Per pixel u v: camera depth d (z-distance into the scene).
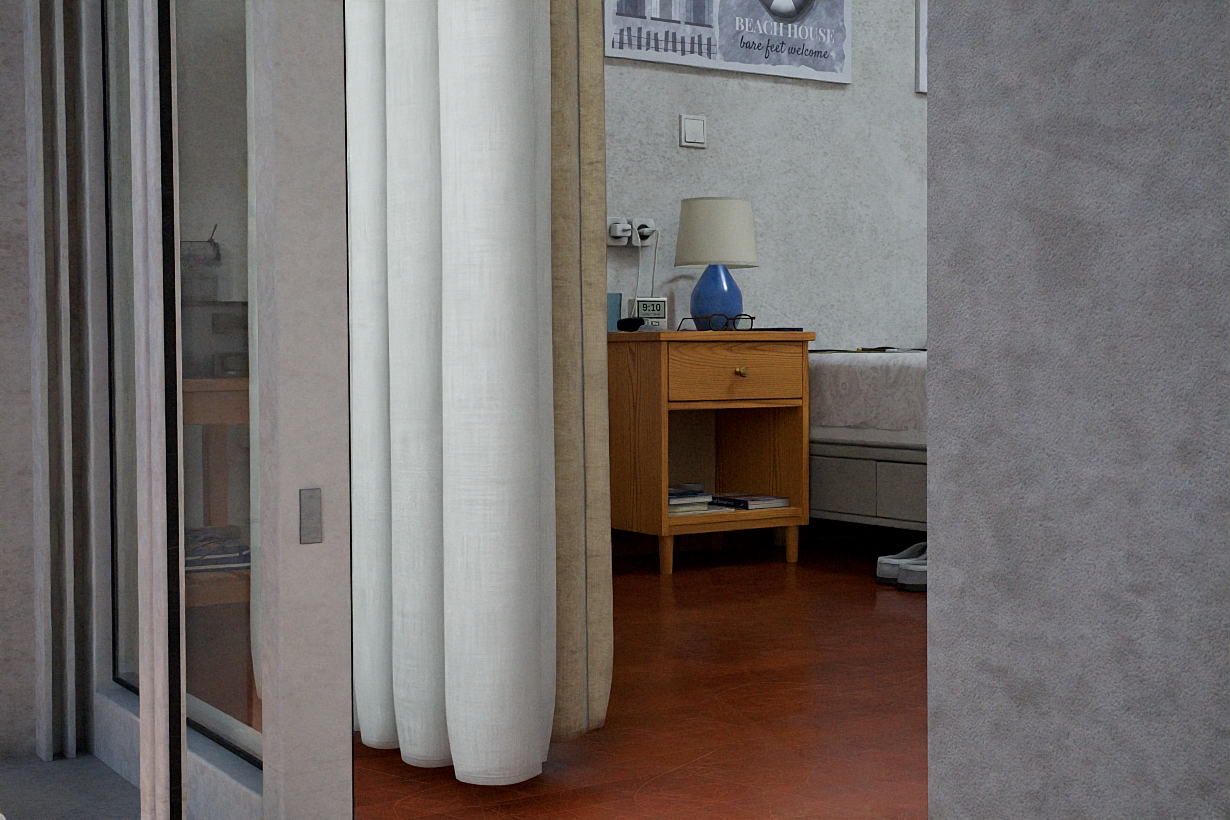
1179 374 0.407
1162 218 0.410
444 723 1.796
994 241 0.459
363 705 1.820
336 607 1.453
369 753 1.976
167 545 1.374
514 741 1.653
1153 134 0.412
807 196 4.228
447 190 1.646
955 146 0.471
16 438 1.951
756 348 3.670
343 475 1.454
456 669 1.659
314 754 1.445
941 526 0.480
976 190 0.465
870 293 4.356
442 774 1.873
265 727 1.459
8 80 1.937
